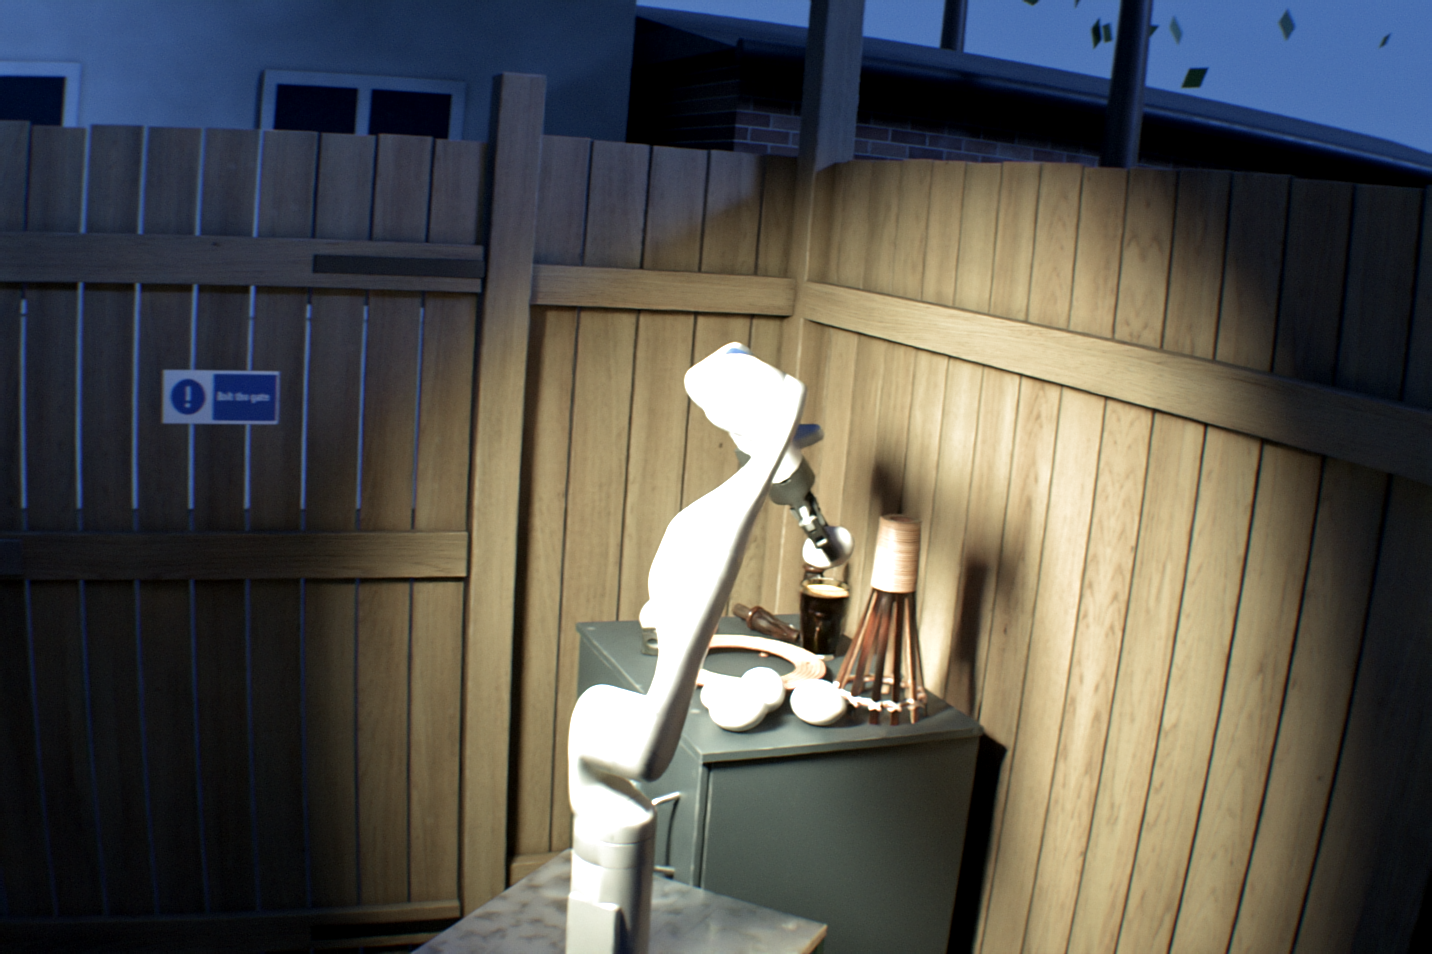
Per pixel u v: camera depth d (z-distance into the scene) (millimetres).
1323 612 1462
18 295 2079
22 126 2029
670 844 1928
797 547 2697
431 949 1522
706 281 2562
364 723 2451
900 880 1991
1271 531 1544
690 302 2558
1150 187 1745
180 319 2196
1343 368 1438
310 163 2231
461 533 2432
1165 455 1724
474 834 2551
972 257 2145
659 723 1460
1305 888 1461
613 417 2590
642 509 2647
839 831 1930
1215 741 1622
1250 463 1579
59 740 2234
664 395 2620
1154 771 1726
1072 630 1902
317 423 2320
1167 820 1697
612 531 2632
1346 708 1423
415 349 2363
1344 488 1437
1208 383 1587
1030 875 1973
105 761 2274
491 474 2435
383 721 2464
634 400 2600
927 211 2271
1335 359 1452
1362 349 1411
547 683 2640
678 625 1501
